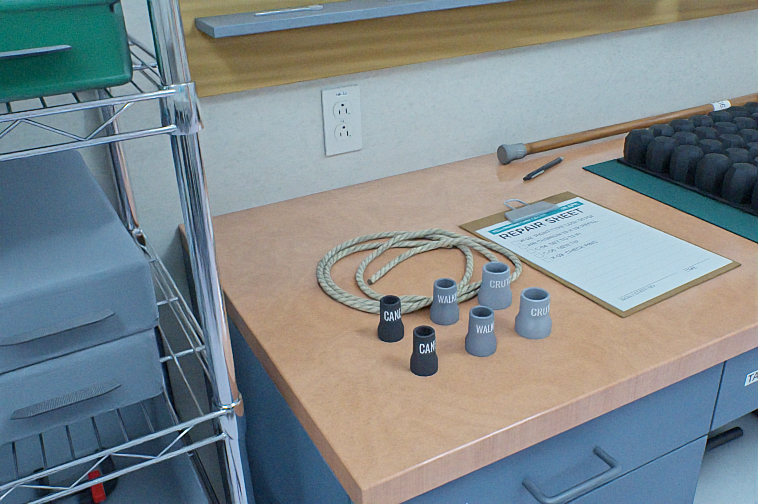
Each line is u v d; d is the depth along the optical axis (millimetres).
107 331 685
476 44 1277
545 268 979
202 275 649
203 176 616
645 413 839
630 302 894
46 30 536
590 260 994
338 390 767
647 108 1568
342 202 1218
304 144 1215
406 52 1218
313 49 1138
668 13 1465
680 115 1519
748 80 1691
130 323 694
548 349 819
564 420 744
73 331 667
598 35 1424
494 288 889
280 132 1186
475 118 1361
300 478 835
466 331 858
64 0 534
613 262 987
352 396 757
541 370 785
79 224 759
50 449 1157
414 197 1226
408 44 1214
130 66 575
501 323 871
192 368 1280
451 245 1046
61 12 536
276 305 927
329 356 823
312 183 1251
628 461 862
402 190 1255
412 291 946
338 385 774
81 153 1052
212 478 1397
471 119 1358
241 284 979
